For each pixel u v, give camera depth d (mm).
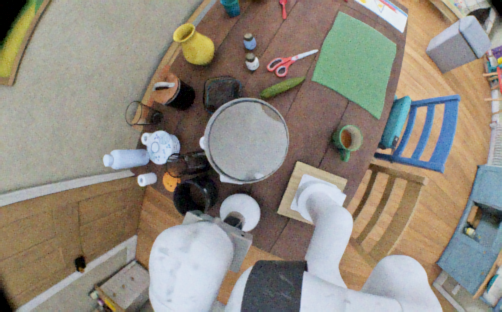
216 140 390
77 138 584
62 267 541
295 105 565
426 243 1236
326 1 493
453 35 526
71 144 553
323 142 567
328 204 360
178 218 1485
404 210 453
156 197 1492
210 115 599
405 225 423
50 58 232
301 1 507
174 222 1495
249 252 1441
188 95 544
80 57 386
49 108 344
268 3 524
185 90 516
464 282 611
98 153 782
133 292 1179
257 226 621
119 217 1198
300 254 615
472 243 765
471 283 505
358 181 565
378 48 494
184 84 510
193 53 467
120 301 980
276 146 377
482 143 979
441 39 721
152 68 895
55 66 280
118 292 1052
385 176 1247
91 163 746
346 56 519
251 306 89
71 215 646
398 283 110
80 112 543
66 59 318
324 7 500
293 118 570
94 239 916
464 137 1051
